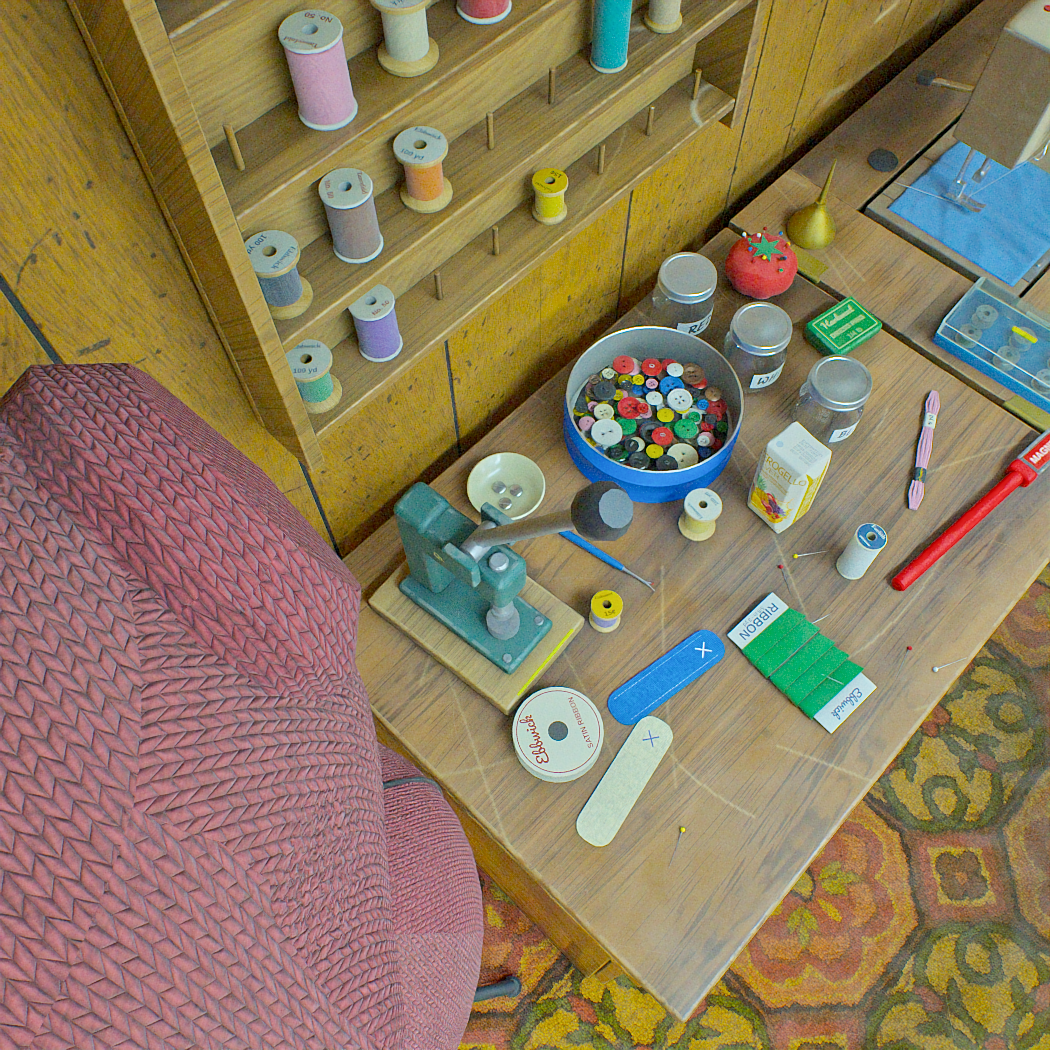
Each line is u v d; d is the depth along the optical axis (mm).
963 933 1398
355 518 874
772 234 997
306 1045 206
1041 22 816
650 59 650
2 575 179
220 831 191
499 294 689
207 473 206
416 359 661
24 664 172
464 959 531
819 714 765
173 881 178
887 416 898
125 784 173
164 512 196
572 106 630
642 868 718
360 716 264
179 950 178
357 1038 221
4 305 467
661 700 774
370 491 863
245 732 204
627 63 649
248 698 208
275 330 529
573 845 726
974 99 884
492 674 768
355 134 484
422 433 866
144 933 172
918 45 1186
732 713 771
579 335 984
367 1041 225
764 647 786
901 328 942
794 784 746
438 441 900
